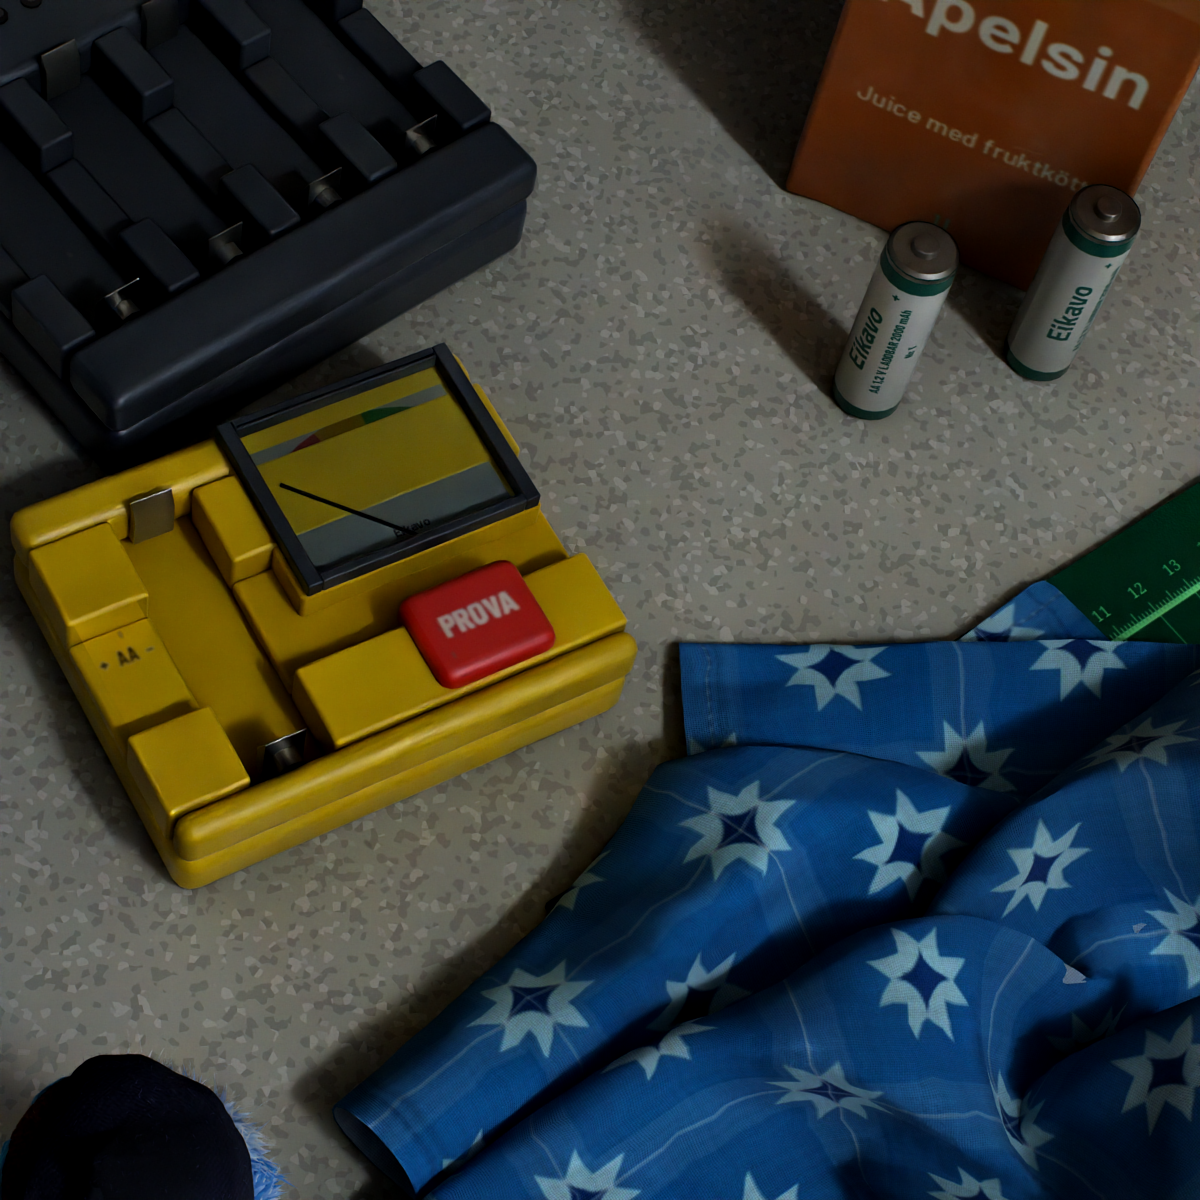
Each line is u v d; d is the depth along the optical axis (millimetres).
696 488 562
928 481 572
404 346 568
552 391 568
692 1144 478
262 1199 388
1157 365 597
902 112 572
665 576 550
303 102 569
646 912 490
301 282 538
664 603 547
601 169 600
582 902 498
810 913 502
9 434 543
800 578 555
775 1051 468
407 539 513
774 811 499
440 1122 466
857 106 576
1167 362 597
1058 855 504
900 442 576
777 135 612
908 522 566
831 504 565
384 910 505
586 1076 482
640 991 481
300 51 581
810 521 562
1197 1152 460
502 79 608
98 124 563
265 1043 488
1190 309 606
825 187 599
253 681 509
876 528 564
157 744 488
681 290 587
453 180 556
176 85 571
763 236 597
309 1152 480
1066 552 568
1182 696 520
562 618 513
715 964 492
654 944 484
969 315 595
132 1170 358
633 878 498
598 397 569
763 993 480
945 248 540
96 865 500
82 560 504
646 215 595
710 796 503
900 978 478
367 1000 495
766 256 595
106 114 565
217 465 519
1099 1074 482
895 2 549
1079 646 543
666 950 483
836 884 503
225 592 518
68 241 547
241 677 509
